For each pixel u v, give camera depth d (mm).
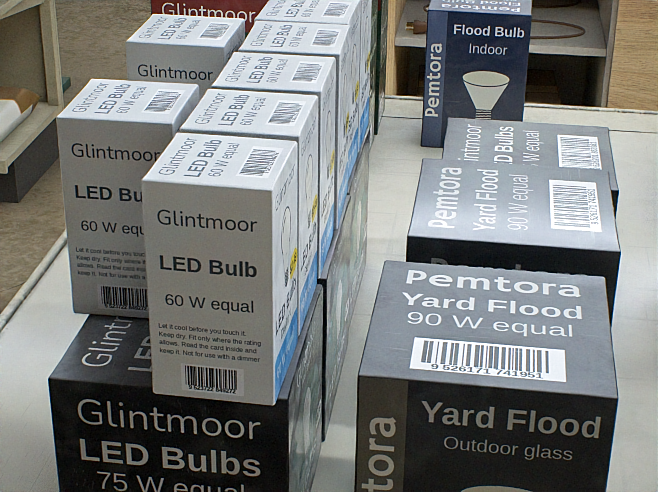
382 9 1214
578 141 934
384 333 634
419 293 672
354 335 903
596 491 608
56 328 908
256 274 582
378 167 1184
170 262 586
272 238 573
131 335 672
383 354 615
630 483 750
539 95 2995
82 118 641
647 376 858
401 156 1210
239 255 579
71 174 655
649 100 2749
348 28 789
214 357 606
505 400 593
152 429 638
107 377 635
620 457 774
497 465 609
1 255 2885
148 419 636
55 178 3288
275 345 601
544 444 600
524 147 922
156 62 762
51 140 3351
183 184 568
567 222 755
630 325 921
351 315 920
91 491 662
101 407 637
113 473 654
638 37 2691
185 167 583
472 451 608
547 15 2974
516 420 597
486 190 796
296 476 672
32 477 749
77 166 653
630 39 2696
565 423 594
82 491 662
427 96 1208
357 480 626
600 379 597
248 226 571
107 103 659
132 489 657
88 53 4246
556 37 2802
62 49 4282
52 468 757
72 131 645
